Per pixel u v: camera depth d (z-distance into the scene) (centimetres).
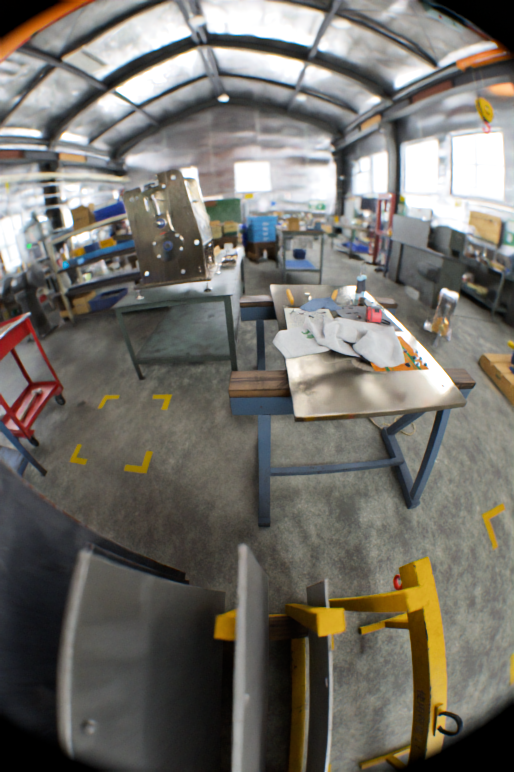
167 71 332.4
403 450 114.2
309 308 105.9
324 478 108.2
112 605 17.1
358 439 124.3
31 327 117.2
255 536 88.6
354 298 118.4
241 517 95.9
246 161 913.2
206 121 751.4
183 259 130.7
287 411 74.7
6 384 187.7
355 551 77.8
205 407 151.7
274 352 196.9
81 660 8.0
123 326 148.6
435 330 192.2
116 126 575.8
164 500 102.6
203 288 147.6
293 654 44.3
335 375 68.4
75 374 190.9
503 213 201.2
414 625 32.2
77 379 184.4
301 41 180.8
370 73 241.3
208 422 141.7
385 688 24.0
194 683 22.6
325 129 746.6
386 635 44.8
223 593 60.8
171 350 173.2
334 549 80.2
